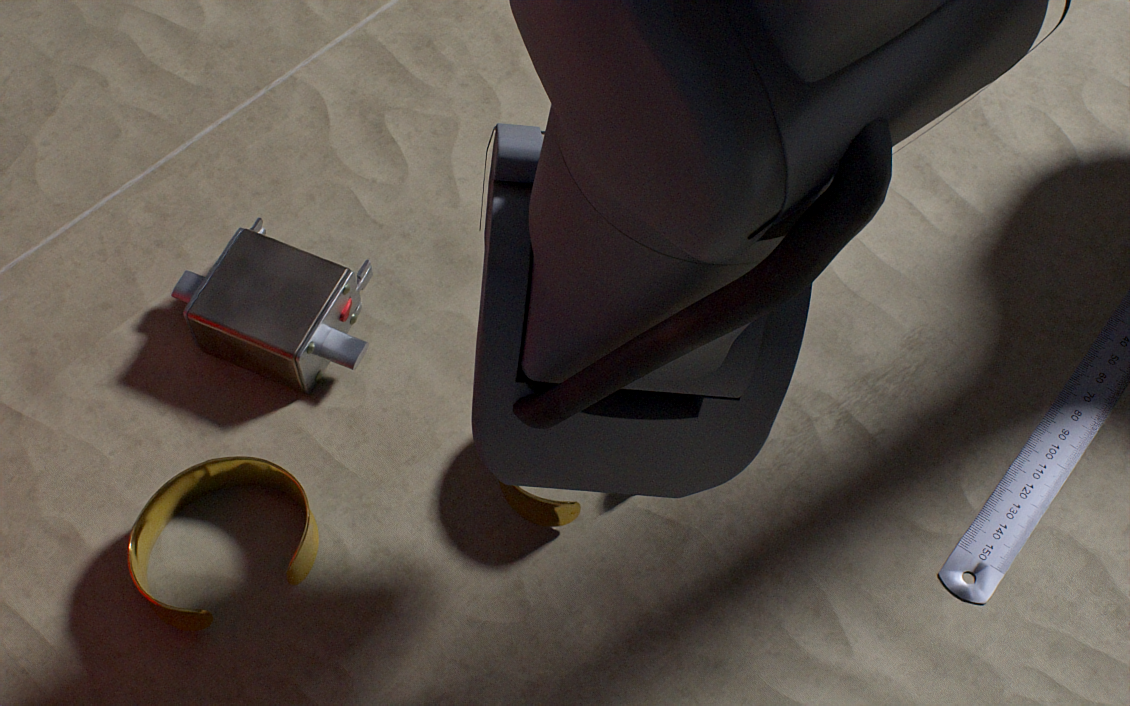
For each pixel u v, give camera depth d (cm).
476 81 67.0
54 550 56.8
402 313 61.4
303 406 59.4
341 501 57.4
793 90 23.4
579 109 26.3
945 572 55.3
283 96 67.0
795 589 55.2
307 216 63.8
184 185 64.8
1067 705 52.8
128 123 66.5
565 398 37.8
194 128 66.3
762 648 54.2
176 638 54.9
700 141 23.5
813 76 23.4
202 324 58.3
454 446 58.4
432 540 56.5
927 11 23.8
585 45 24.6
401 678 54.0
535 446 43.0
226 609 55.4
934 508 56.6
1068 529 56.0
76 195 64.7
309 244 63.1
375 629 54.9
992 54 25.4
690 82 23.0
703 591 55.3
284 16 69.2
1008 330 60.2
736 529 56.4
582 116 26.4
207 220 63.9
